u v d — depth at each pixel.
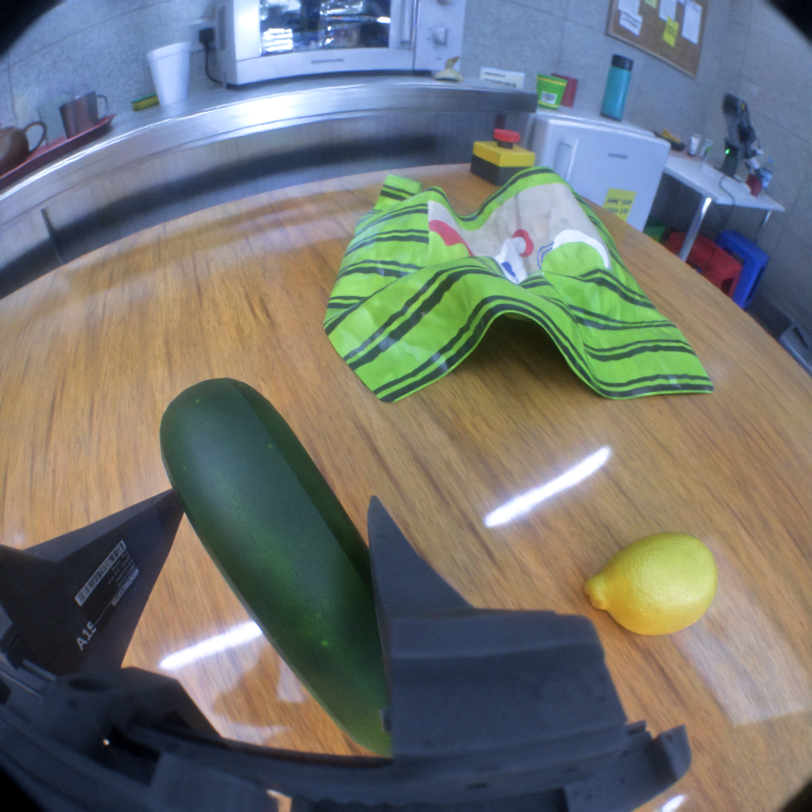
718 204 1.884
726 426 0.264
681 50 1.146
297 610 0.098
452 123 0.644
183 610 0.167
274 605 0.098
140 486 0.208
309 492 0.113
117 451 0.221
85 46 0.440
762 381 0.305
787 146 1.228
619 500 0.221
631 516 0.214
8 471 0.197
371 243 0.346
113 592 0.084
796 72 0.852
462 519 0.211
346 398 0.260
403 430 0.246
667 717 0.138
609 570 0.165
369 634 0.101
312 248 0.381
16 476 0.196
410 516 0.211
